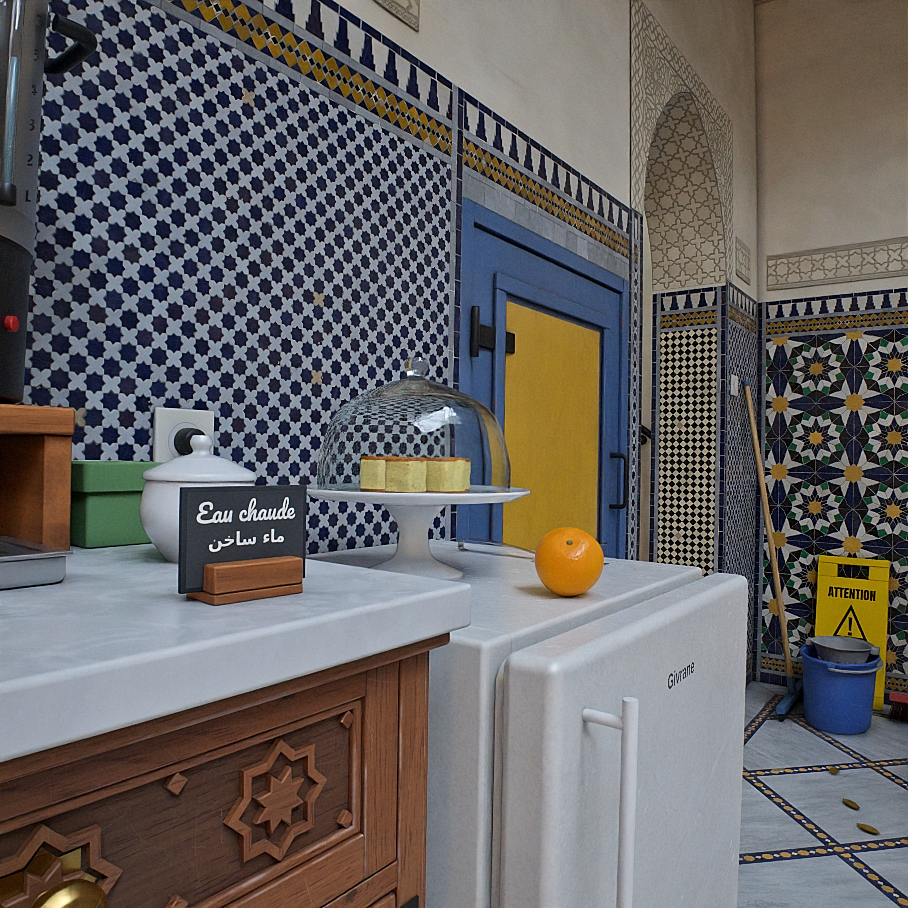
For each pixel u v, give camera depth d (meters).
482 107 1.431
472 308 1.394
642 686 0.642
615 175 1.950
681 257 2.868
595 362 1.861
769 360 3.135
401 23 1.236
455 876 0.566
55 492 0.556
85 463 0.602
